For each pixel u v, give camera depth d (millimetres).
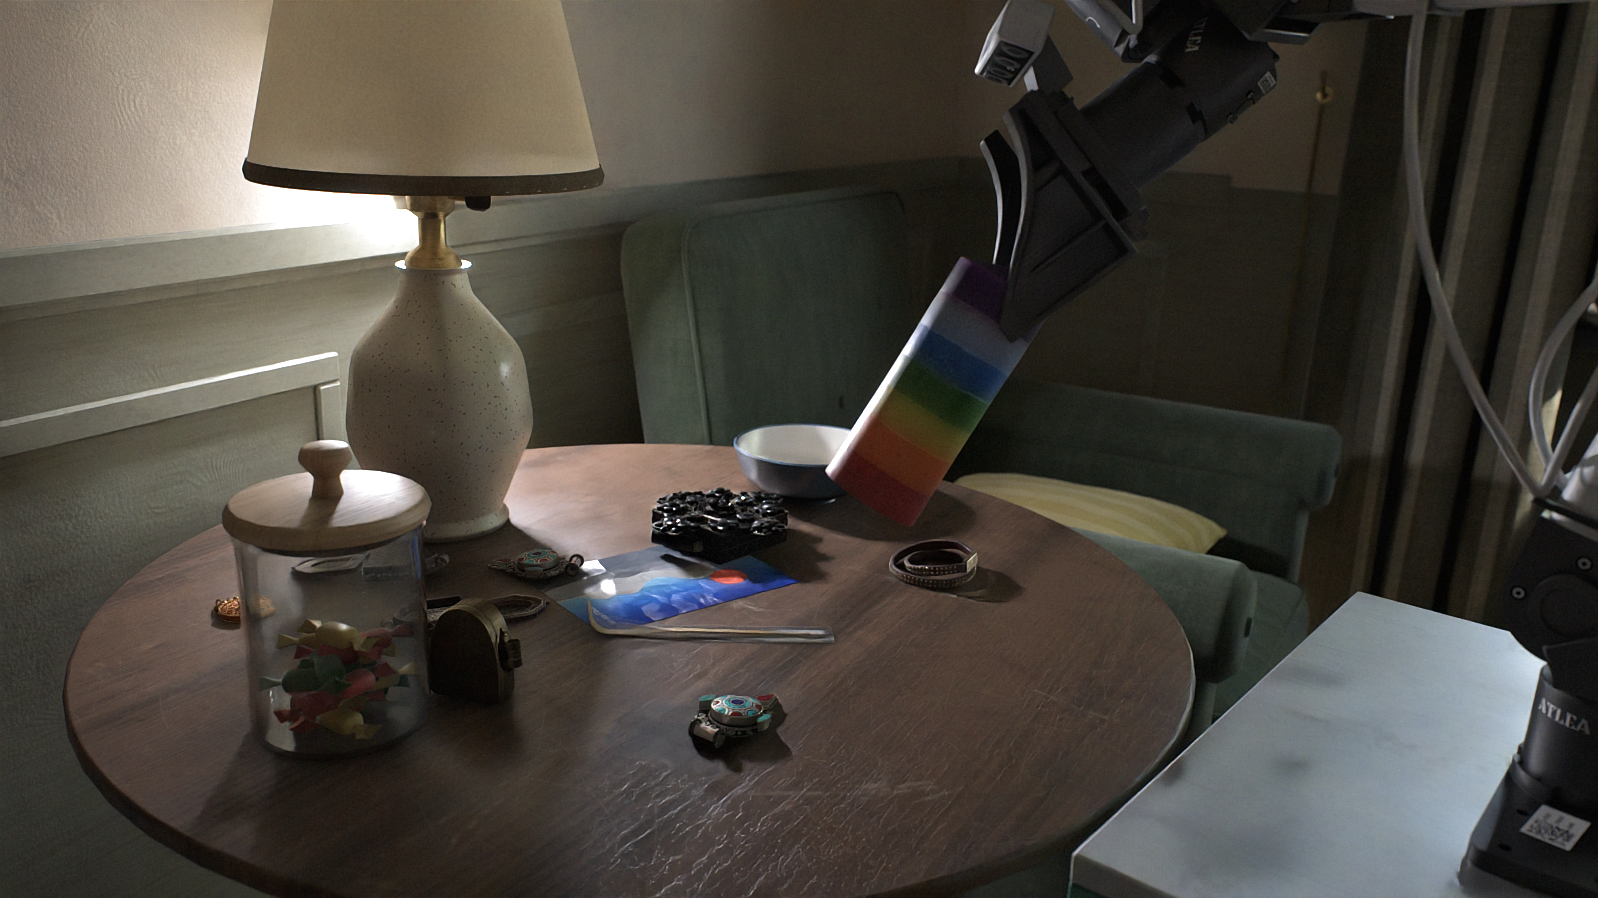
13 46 983
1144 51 710
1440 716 751
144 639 873
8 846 1092
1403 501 2090
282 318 1243
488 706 802
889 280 1984
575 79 1008
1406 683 791
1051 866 1452
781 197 1806
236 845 653
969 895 1518
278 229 1202
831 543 1100
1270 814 643
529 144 940
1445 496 2075
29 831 1107
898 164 2349
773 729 789
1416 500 2079
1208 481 1888
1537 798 648
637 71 1657
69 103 1027
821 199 1849
